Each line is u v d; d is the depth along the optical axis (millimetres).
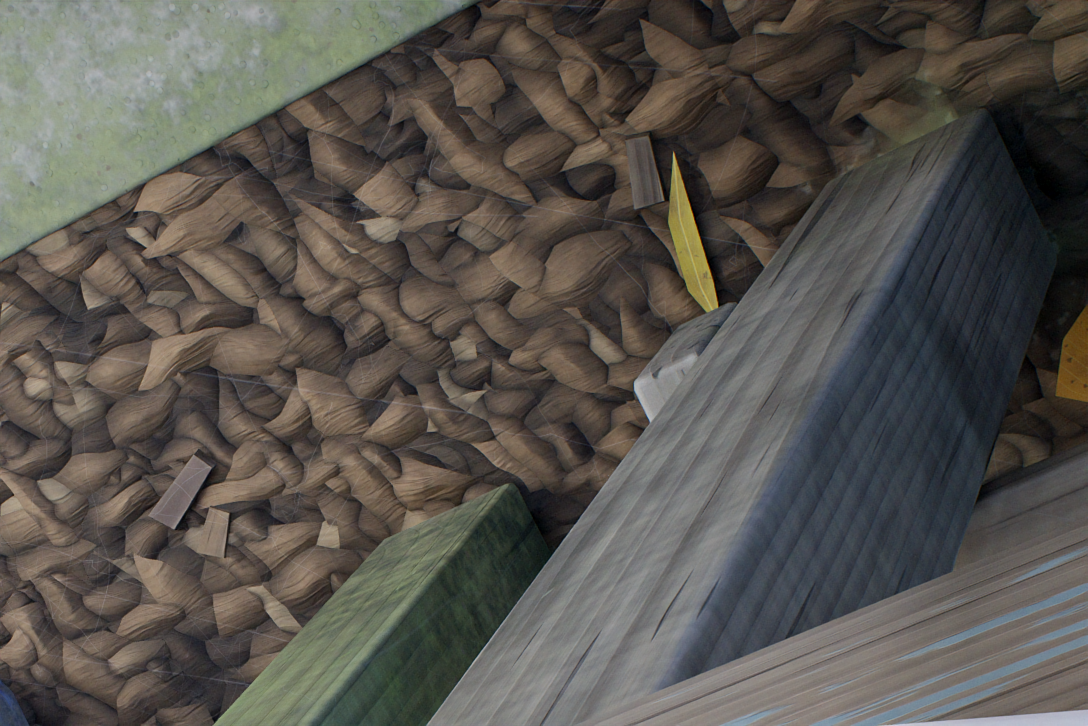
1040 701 299
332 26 1062
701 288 1052
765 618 552
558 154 1054
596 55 1038
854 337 708
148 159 1103
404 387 1104
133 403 1144
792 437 629
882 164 992
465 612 1011
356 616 1000
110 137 1105
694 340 833
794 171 1029
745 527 570
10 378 1157
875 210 894
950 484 732
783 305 809
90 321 1138
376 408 1111
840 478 640
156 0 1081
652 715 371
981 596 346
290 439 1127
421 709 947
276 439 1129
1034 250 973
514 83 1051
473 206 1071
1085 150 995
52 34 1099
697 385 756
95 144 1108
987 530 780
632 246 1057
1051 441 1032
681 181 1040
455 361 1094
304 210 1093
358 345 1105
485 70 1053
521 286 1076
